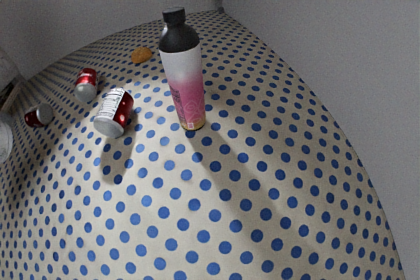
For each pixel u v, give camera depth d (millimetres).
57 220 223
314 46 288
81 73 341
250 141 290
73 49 598
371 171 224
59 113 370
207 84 370
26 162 292
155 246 210
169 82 207
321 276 165
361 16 147
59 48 551
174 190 253
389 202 180
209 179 259
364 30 155
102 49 547
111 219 230
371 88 189
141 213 235
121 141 304
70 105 381
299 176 251
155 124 320
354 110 243
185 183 258
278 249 198
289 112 320
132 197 249
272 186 247
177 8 132
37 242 194
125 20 600
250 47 458
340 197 224
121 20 592
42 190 253
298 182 246
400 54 113
